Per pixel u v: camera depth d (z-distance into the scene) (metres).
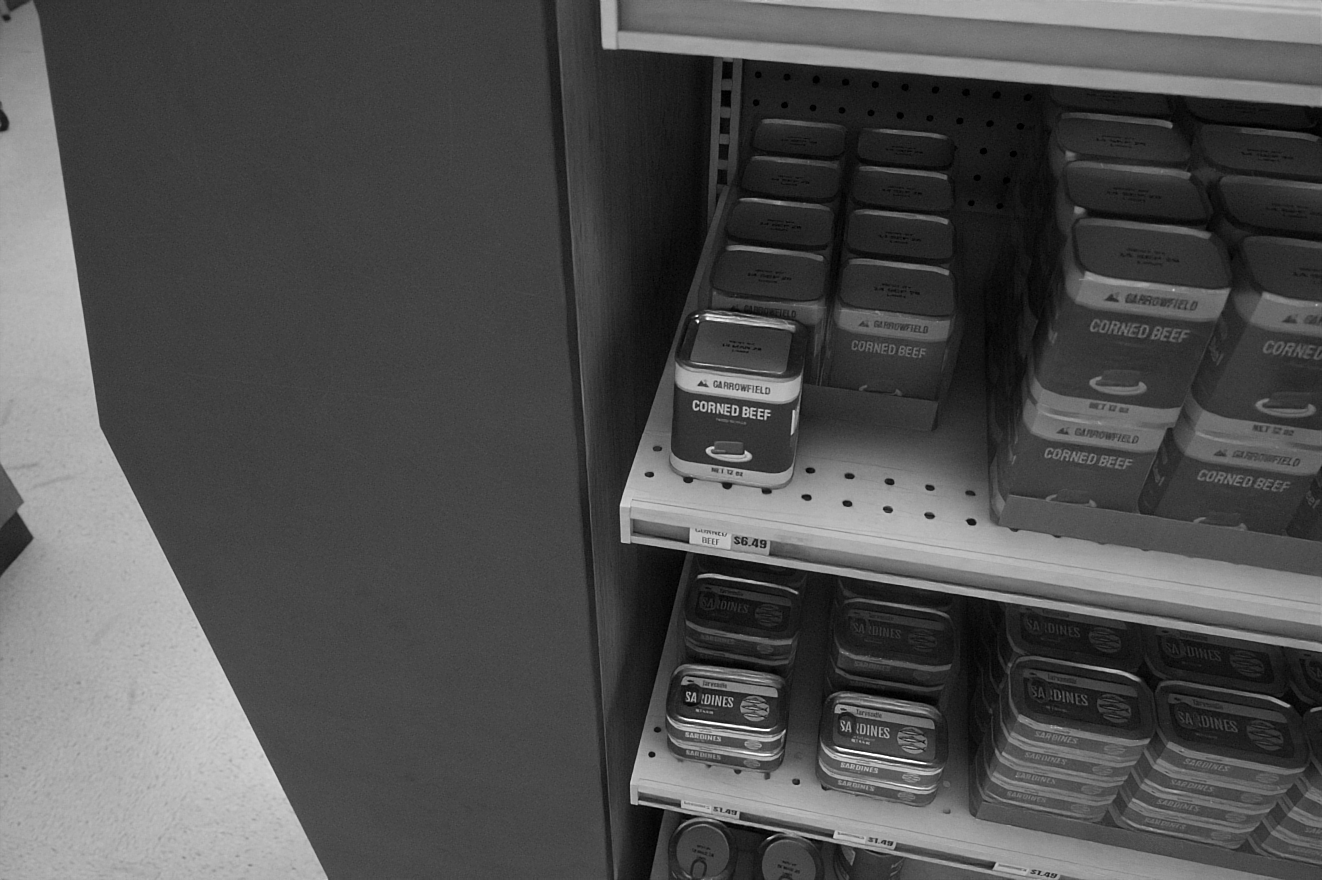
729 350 0.622
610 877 1.078
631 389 0.803
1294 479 0.567
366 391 0.648
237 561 0.809
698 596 0.928
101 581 2.151
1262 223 0.554
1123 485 0.595
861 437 0.694
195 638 2.043
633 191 0.706
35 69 4.094
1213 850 0.819
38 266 3.038
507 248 0.550
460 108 0.500
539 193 0.523
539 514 0.694
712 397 0.617
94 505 2.314
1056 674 0.795
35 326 2.817
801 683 0.962
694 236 1.031
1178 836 0.821
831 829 0.882
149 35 0.508
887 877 1.127
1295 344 0.512
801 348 0.621
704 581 0.941
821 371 0.744
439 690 0.879
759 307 0.663
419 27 0.476
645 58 0.684
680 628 1.009
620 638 0.922
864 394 0.688
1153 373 0.540
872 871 1.115
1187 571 0.607
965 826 0.858
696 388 0.615
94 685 1.962
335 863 1.195
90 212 0.595
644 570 1.011
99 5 0.503
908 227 0.727
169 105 0.534
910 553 0.622
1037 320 0.614
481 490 0.689
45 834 1.742
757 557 0.653
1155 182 0.588
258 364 0.652
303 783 1.064
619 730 0.995
